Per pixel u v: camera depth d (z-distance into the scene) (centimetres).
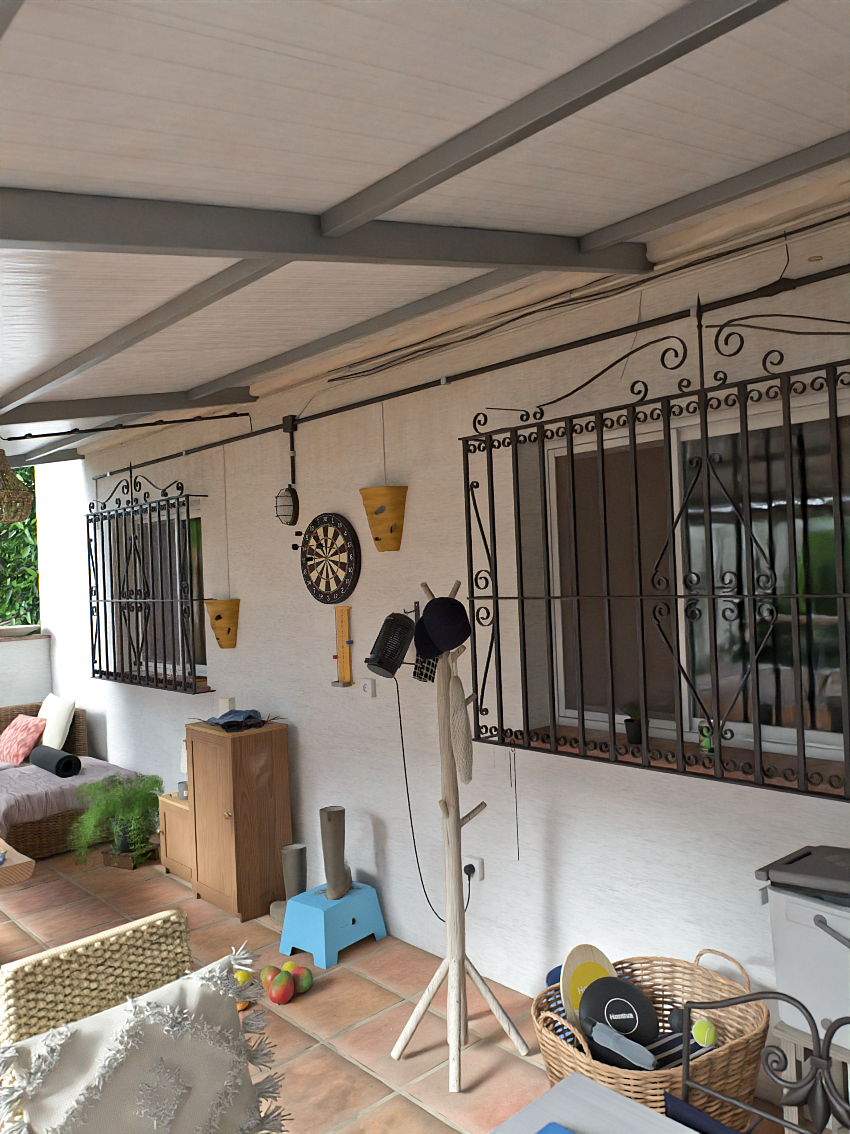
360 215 176.3
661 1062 224.7
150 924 182.9
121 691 605.3
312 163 156.0
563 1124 137.6
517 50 126.1
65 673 684.5
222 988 181.0
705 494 253.8
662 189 216.5
